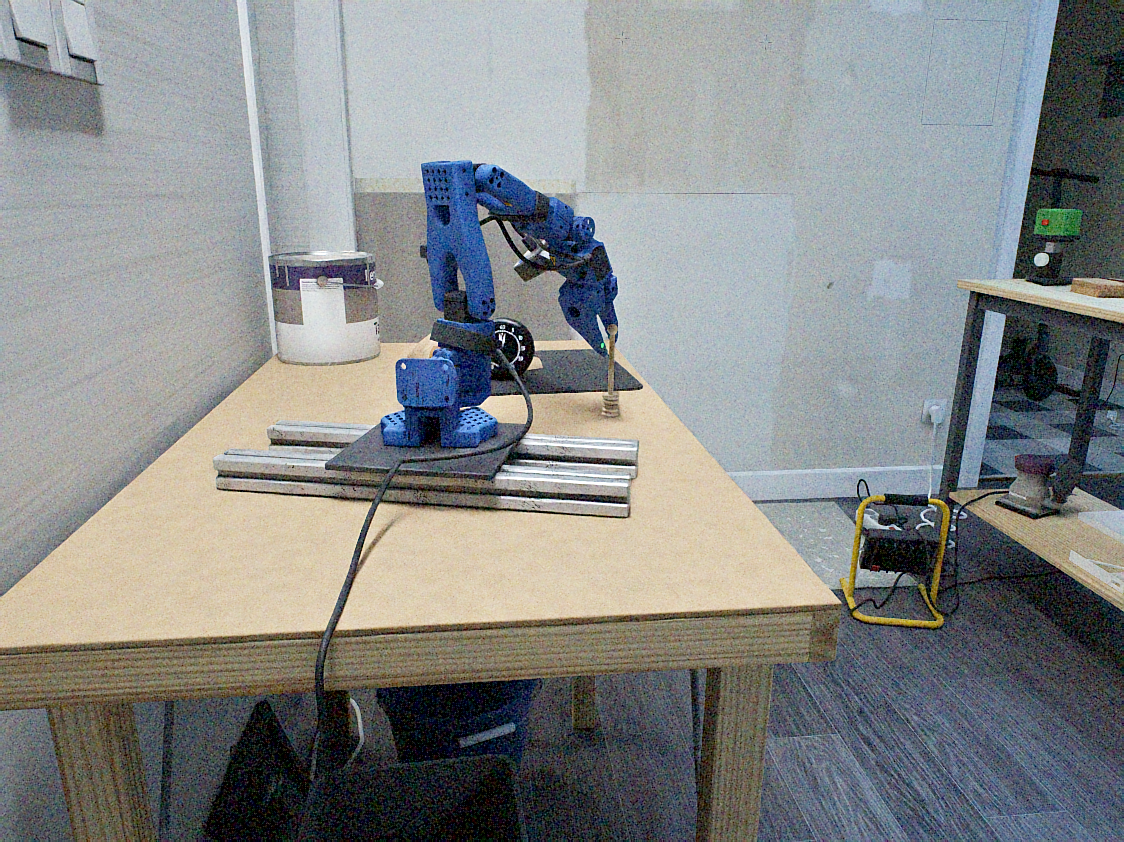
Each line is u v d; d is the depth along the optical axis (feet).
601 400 3.371
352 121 7.359
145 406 2.709
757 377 8.532
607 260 2.818
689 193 7.888
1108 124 13.001
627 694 5.506
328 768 1.631
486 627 1.672
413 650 1.669
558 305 8.069
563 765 4.831
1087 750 4.990
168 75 2.997
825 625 1.765
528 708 4.334
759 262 8.170
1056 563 5.759
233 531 2.087
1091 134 13.361
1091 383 6.884
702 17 7.434
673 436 2.897
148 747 2.660
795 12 7.512
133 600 1.741
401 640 1.659
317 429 2.610
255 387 3.544
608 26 7.367
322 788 3.202
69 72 2.191
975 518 8.462
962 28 7.722
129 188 2.627
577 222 2.701
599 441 2.517
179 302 3.048
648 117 7.639
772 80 7.666
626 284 8.083
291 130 7.159
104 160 2.452
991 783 4.709
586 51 7.408
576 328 2.937
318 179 7.188
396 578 1.845
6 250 1.923
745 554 1.977
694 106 7.656
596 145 7.660
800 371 8.567
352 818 3.284
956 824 4.405
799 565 1.922
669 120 7.668
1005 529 6.307
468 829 3.391
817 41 7.609
